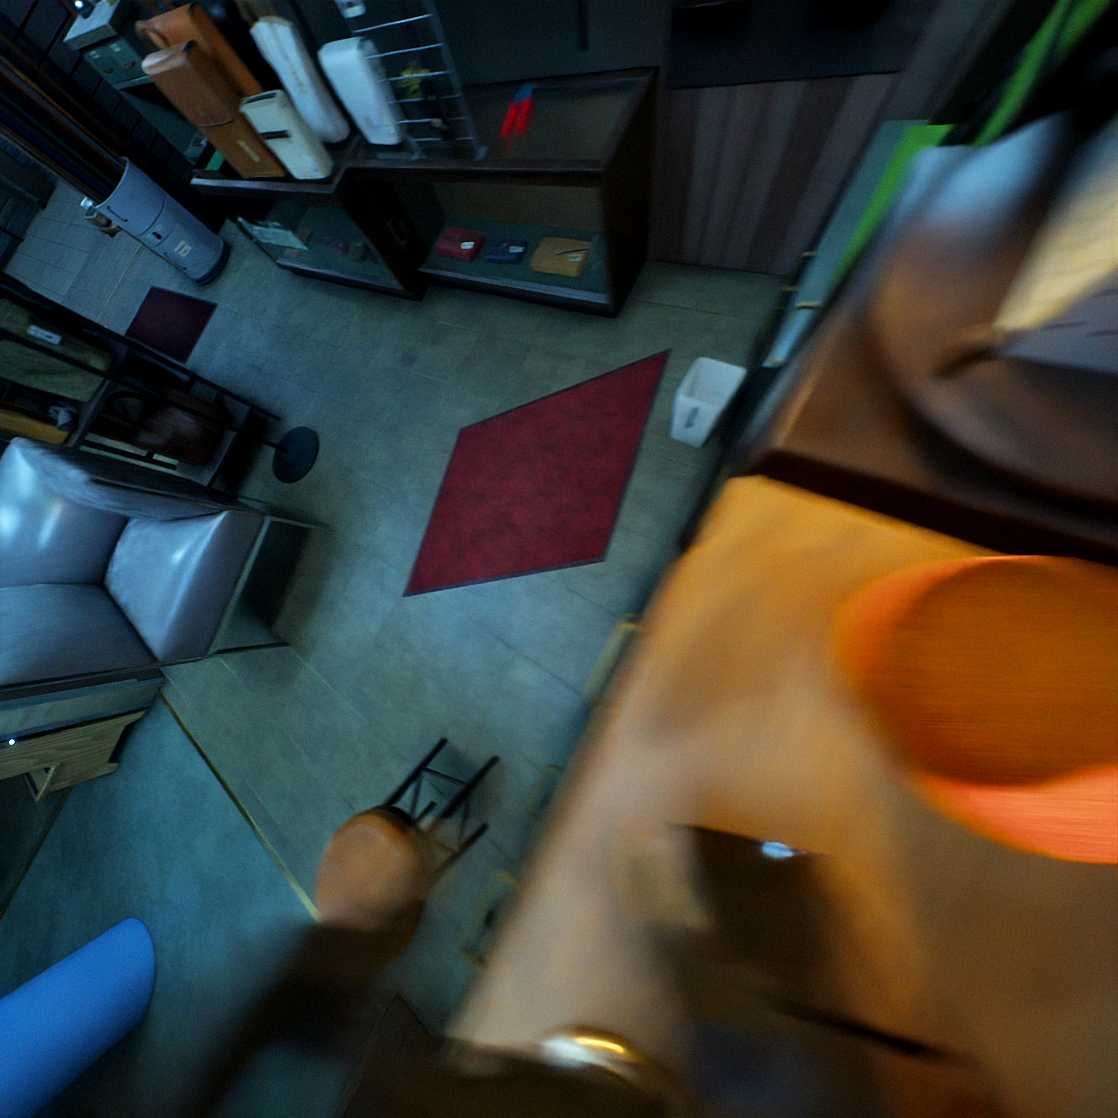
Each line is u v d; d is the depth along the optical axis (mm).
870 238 351
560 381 1284
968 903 144
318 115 1111
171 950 1339
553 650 1094
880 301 268
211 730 1504
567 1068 55
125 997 1262
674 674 195
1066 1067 128
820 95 728
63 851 1658
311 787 1282
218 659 1577
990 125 537
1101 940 131
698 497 1045
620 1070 161
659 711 194
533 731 1065
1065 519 242
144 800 1550
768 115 790
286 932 70
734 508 202
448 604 1249
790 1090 56
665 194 1039
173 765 1535
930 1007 141
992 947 139
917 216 268
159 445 1515
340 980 68
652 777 189
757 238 1031
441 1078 52
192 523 1080
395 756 1197
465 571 1248
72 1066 1139
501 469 1285
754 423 597
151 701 1664
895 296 260
